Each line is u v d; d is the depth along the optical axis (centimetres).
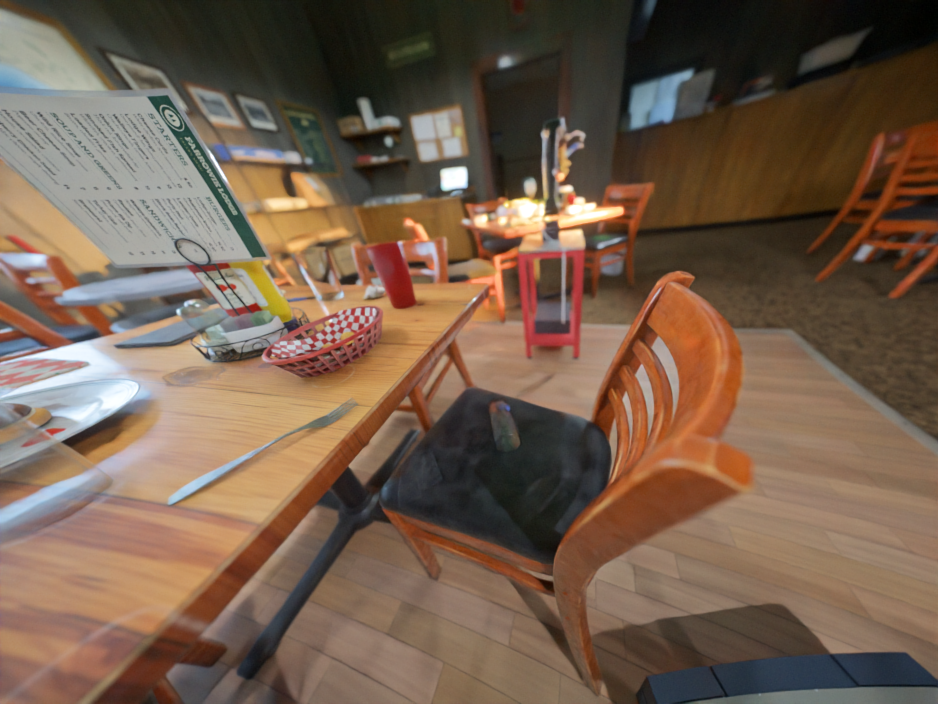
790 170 356.6
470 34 305.4
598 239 239.9
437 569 81.8
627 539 27.3
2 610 26.2
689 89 353.2
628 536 27.0
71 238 208.3
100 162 49.5
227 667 76.8
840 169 348.1
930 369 135.5
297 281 304.0
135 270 229.2
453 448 66.4
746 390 134.3
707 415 22.5
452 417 75.7
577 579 41.4
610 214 189.8
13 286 194.5
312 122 344.2
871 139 333.0
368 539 95.7
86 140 48.3
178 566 26.1
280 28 317.6
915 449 104.8
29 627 24.8
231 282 62.7
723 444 19.2
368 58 342.9
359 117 379.3
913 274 182.7
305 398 44.8
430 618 77.0
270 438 38.0
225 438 39.1
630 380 54.3
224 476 33.6
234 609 85.9
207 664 76.1
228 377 53.3
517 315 236.8
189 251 55.5
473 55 312.7
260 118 297.3
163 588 24.9
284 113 317.0
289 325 61.8
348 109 378.2
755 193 374.5
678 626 71.3
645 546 85.0
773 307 198.0
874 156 236.3
